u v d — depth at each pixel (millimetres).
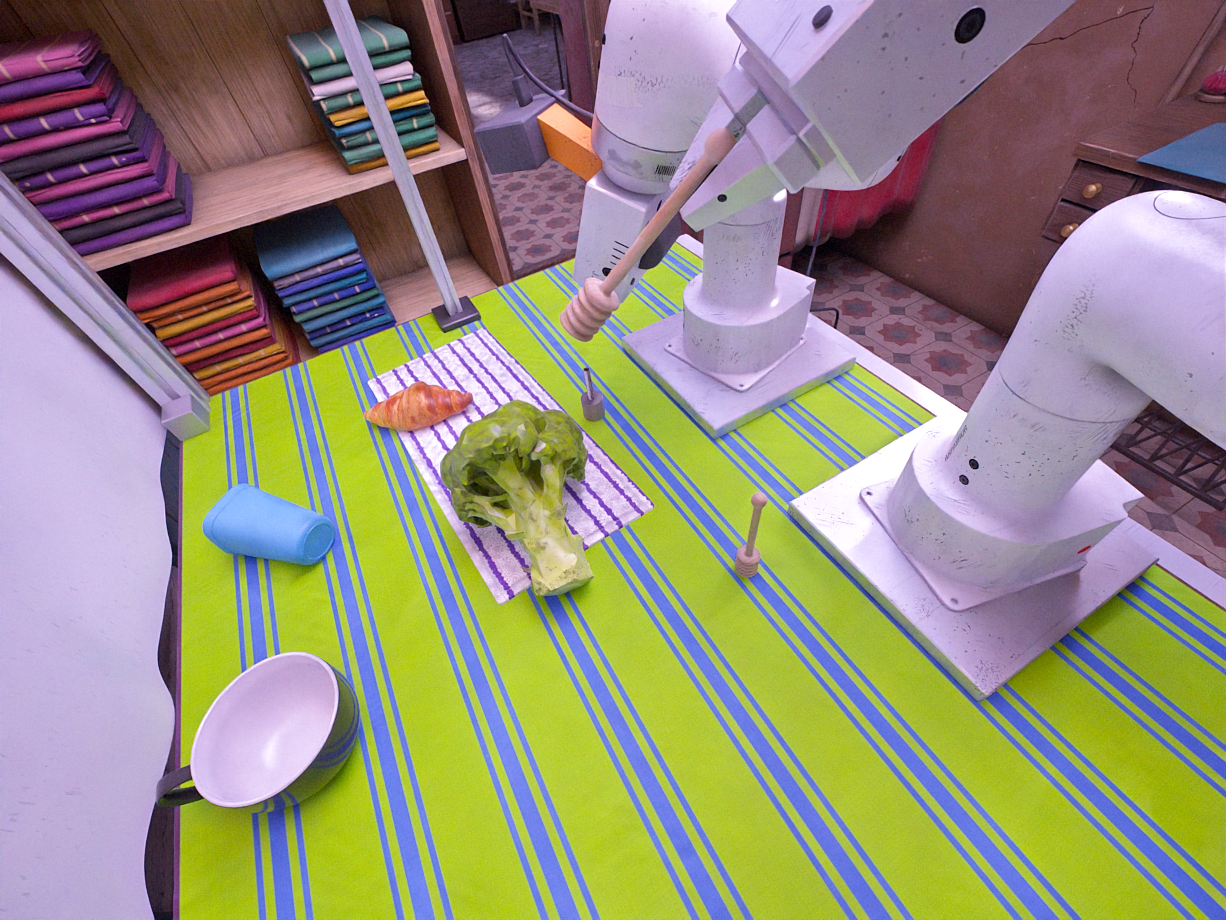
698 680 421
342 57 929
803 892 331
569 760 393
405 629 476
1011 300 1741
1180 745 360
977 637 403
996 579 409
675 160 346
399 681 445
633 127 328
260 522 503
